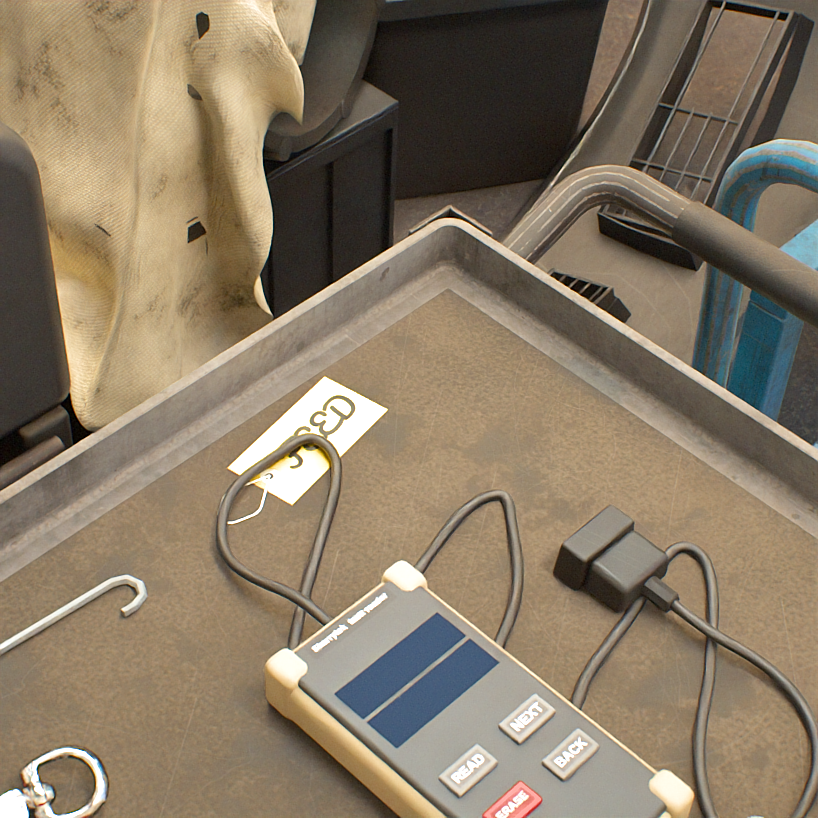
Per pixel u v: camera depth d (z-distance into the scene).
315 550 0.889
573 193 1.045
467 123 2.294
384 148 2.033
